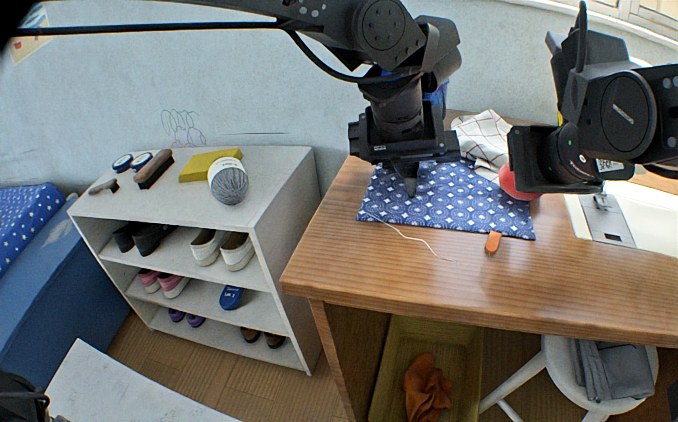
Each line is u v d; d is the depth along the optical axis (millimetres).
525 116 700
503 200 451
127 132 920
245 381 1086
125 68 739
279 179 755
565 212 439
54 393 377
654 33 500
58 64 714
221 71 740
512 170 363
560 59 240
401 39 274
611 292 345
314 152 887
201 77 757
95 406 374
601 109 188
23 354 690
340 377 590
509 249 392
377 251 393
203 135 898
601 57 205
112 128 913
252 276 820
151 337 1191
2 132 976
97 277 1025
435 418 966
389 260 383
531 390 1046
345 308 544
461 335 1136
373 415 886
